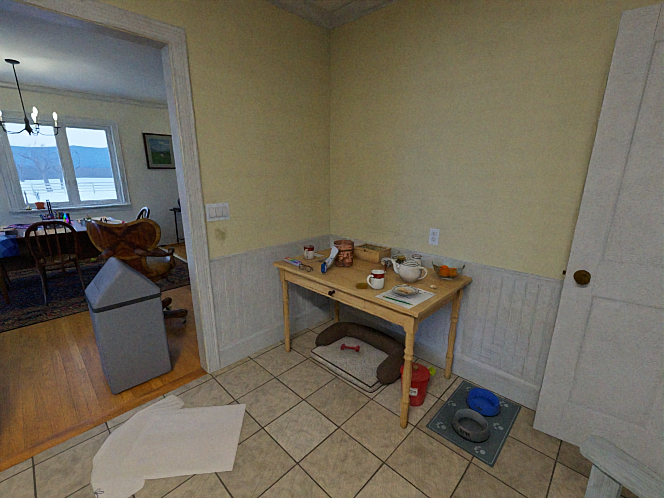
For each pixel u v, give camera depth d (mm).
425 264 2204
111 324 1874
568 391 1572
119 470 1474
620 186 1301
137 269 2595
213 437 1656
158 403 1905
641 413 1418
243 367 2259
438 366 2270
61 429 1714
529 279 1746
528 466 1503
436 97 1934
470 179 1881
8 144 4307
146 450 1577
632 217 1296
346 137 2499
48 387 2047
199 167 1870
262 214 2277
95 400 1932
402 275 1849
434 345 2266
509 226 1778
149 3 1558
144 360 2051
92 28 1474
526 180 1677
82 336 2679
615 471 903
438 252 2119
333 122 2567
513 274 1800
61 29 2583
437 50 1877
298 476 1453
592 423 1536
